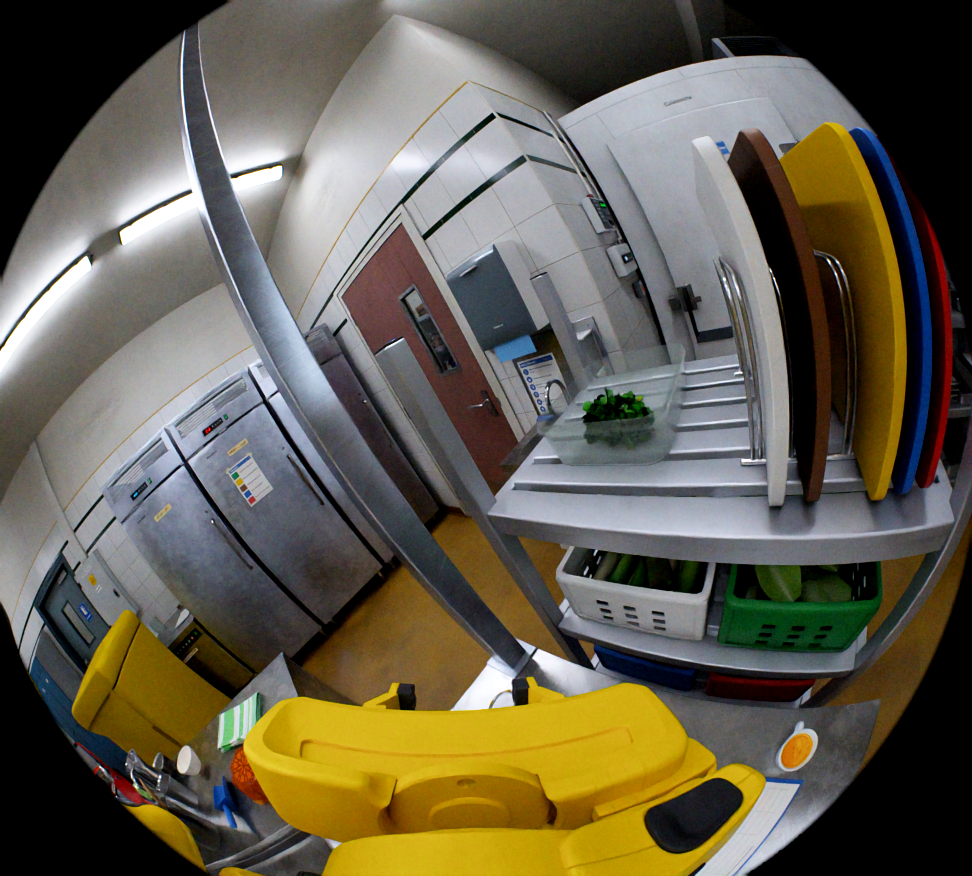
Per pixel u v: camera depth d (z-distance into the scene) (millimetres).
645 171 961
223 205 221
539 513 397
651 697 106
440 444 414
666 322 1462
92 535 1141
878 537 89
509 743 93
